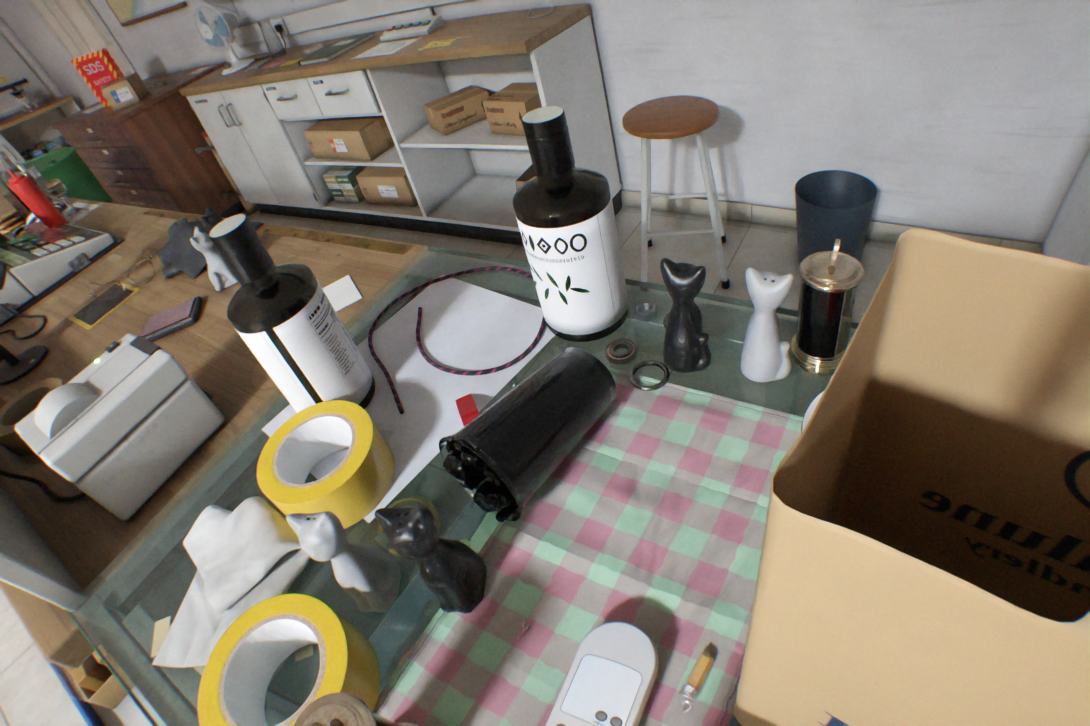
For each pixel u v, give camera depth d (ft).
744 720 1.015
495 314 2.197
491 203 8.644
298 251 3.205
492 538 1.512
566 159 1.611
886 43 5.217
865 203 6.148
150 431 1.964
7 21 14.791
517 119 6.989
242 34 9.908
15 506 2.147
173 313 2.966
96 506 2.076
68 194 8.277
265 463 1.668
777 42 5.776
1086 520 0.772
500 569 1.441
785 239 7.112
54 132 16.260
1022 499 0.822
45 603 1.780
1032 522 0.837
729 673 1.135
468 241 8.762
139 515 1.988
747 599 1.240
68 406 1.804
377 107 7.599
